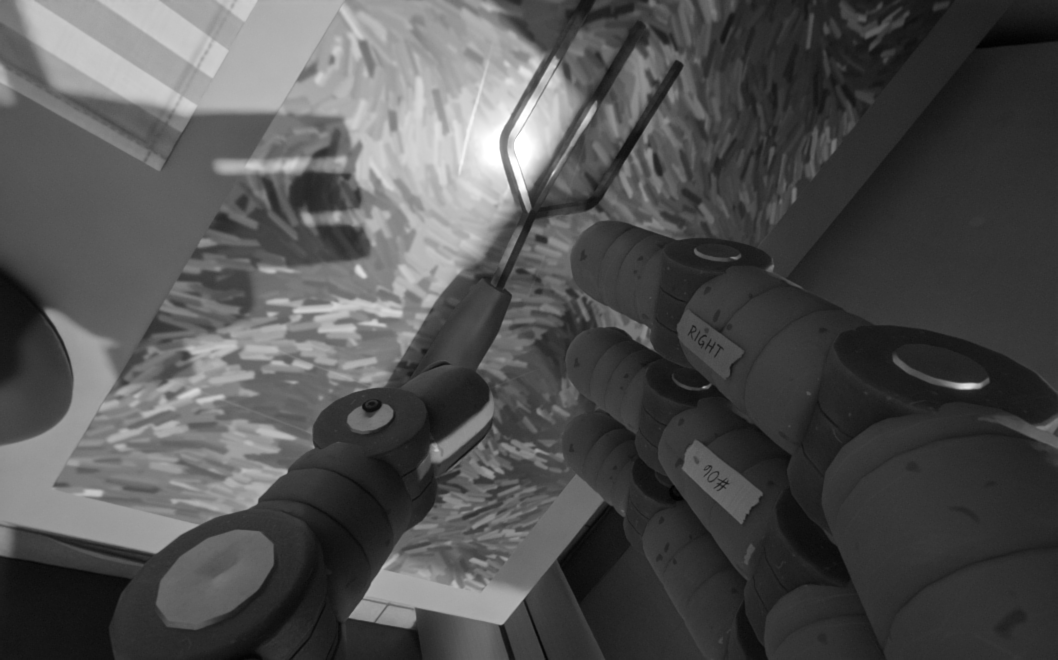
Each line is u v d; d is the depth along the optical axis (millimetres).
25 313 191
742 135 279
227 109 196
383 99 212
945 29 298
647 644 1385
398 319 254
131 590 60
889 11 279
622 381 92
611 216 272
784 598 55
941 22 295
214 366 233
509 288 268
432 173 231
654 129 259
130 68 180
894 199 372
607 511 1688
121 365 220
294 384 250
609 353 96
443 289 256
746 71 264
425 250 244
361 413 91
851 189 324
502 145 236
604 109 246
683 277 71
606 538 1654
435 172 231
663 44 243
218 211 208
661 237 82
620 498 101
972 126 353
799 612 52
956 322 304
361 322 248
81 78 177
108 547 1164
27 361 189
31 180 185
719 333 63
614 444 106
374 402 93
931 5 286
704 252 74
